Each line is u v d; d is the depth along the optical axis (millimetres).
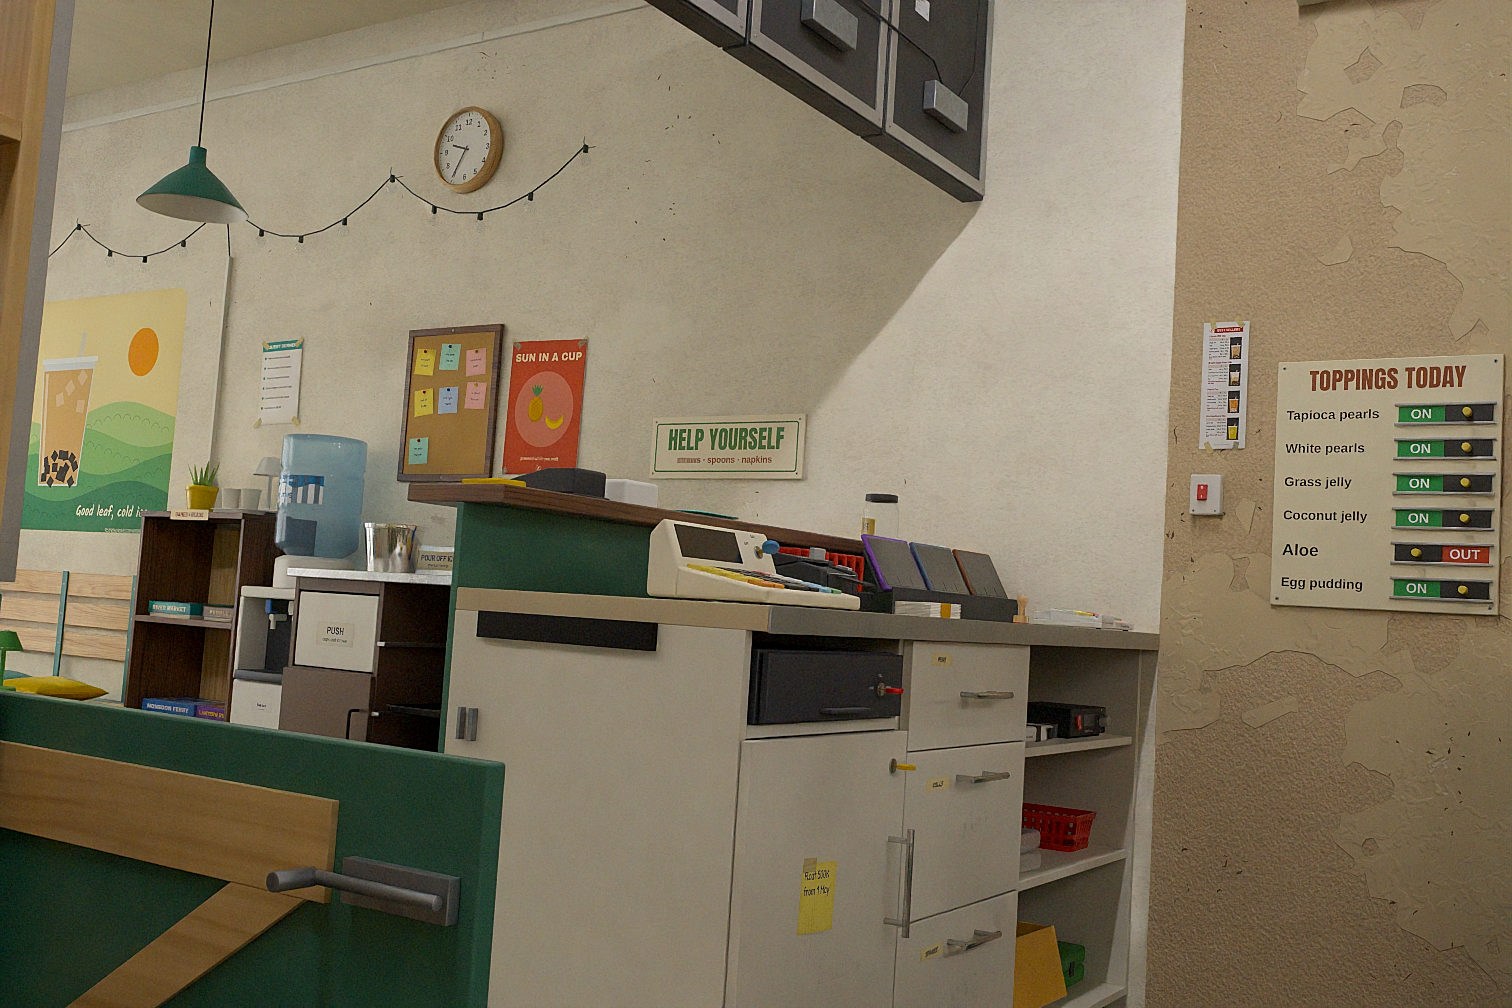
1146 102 3564
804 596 2196
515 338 4612
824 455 3956
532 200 4568
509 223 4676
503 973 2181
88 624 5630
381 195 5015
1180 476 3426
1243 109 3433
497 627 2240
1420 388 3150
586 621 2148
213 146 5551
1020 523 3631
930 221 3853
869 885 2276
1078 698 3484
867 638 2429
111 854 1148
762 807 2014
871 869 2281
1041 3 3743
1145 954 3359
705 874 2006
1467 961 3004
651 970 2038
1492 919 2986
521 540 2435
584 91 4560
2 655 4795
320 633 4346
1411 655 3119
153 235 5700
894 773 2342
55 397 5948
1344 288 3270
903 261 3885
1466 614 3068
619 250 4418
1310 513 3247
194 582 5228
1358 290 3253
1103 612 3494
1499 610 3036
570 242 4528
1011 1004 2750
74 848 1174
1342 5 3333
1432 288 3170
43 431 5970
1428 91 3215
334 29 5194
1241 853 3267
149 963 1099
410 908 955
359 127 5112
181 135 5668
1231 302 3403
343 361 5035
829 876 2170
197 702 4985
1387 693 3136
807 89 3042
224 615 4876
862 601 2991
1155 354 3489
